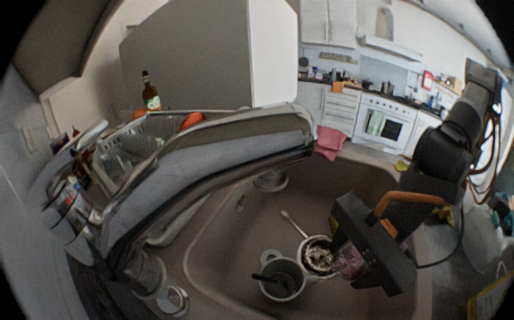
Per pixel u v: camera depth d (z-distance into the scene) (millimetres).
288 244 372
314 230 397
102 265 80
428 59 1014
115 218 69
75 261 94
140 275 124
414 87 1439
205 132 67
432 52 884
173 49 631
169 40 596
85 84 745
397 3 710
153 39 610
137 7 835
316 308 240
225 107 765
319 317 221
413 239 171
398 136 1650
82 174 358
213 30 512
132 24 951
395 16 906
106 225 71
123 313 104
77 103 731
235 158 69
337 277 289
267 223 423
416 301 94
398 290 76
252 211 403
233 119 70
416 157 121
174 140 68
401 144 1684
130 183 70
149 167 68
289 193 494
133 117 606
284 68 967
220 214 268
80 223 65
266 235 395
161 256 187
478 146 107
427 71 1143
